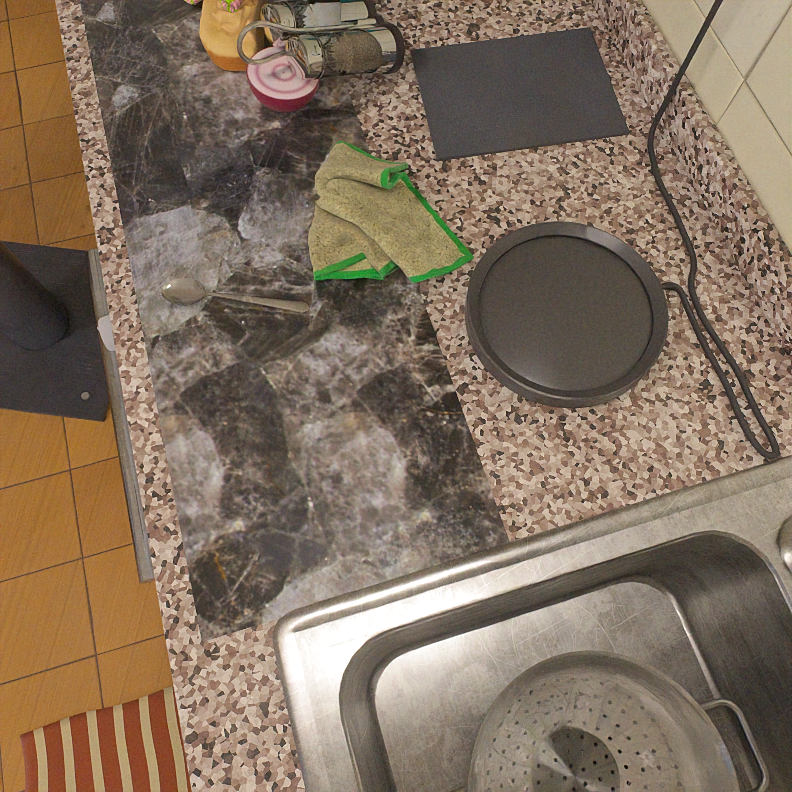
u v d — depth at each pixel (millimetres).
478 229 664
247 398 598
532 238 643
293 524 559
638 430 592
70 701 1333
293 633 528
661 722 616
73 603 1398
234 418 592
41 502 1471
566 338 605
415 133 705
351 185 626
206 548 552
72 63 735
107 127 703
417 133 705
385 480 573
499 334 606
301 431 588
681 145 683
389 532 558
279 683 518
